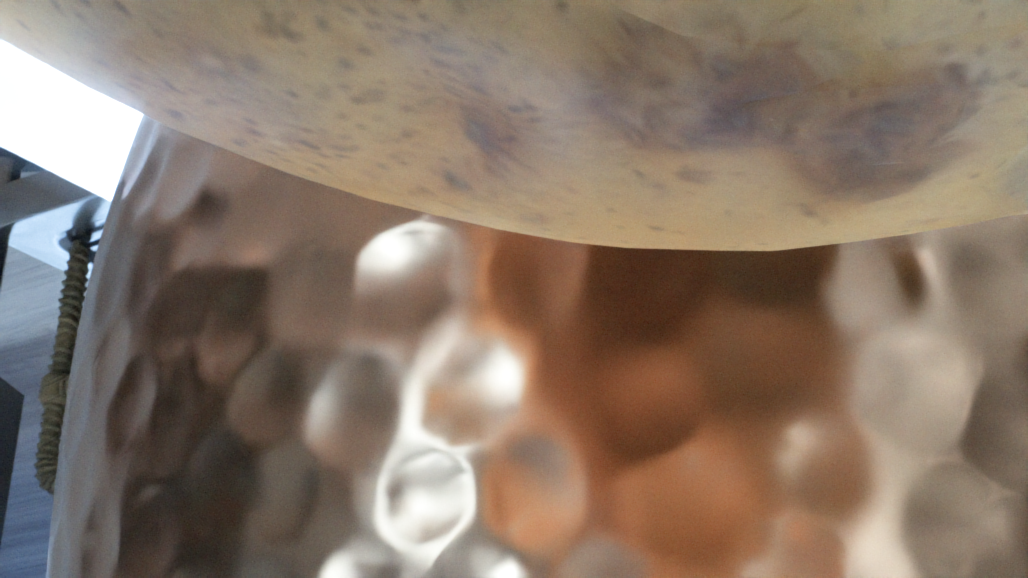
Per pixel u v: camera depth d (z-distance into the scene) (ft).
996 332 0.456
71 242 5.949
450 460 0.452
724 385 0.447
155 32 0.255
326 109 0.262
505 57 0.242
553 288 0.459
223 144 0.289
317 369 0.473
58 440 5.736
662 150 0.253
